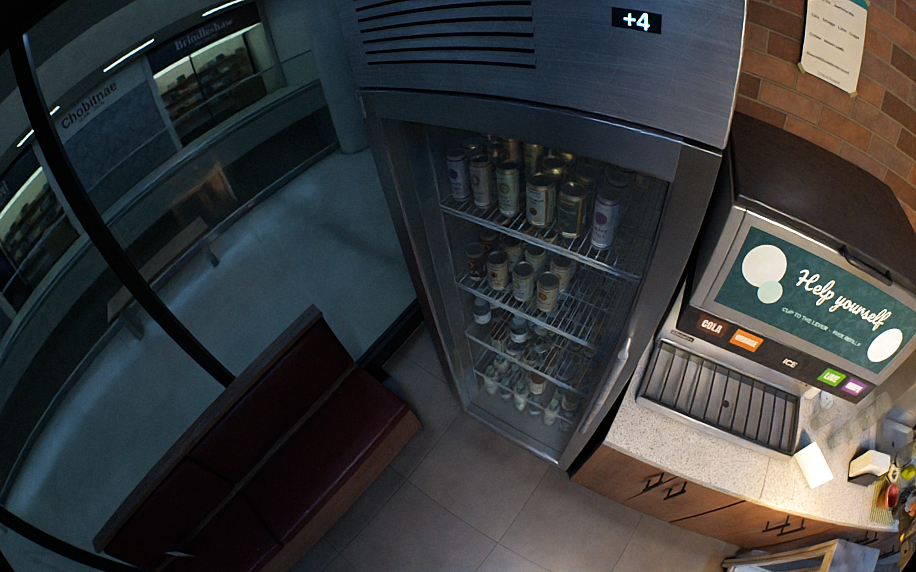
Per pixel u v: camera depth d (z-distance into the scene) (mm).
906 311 201
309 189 4002
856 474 338
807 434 579
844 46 344
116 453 1491
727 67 254
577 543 1176
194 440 956
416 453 1672
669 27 273
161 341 2434
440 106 550
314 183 4095
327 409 1465
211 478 1028
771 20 497
